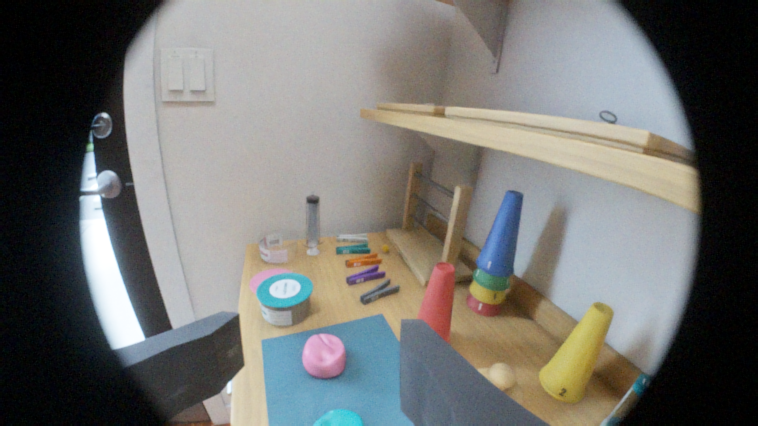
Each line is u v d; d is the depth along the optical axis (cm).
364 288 56.0
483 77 62.7
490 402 6.0
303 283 47.4
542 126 23.2
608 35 35.8
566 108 44.5
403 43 68.3
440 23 69.8
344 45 63.2
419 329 9.8
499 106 59.0
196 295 71.0
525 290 53.1
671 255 30.8
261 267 58.9
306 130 67.3
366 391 34.7
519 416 5.4
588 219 42.4
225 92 57.1
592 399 34.4
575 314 44.8
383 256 68.8
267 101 61.4
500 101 58.6
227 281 73.3
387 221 86.8
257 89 59.6
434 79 75.3
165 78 50.7
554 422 31.5
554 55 45.3
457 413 5.7
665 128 30.5
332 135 70.2
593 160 17.5
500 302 50.3
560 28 43.3
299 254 65.7
